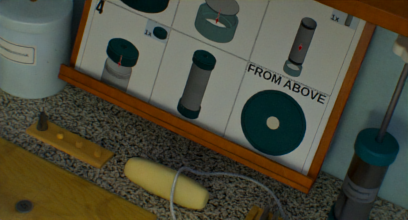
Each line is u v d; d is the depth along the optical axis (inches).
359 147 42.40
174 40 46.39
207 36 45.56
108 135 49.83
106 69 48.50
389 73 44.92
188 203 45.16
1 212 42.41
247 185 48.42
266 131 45.51
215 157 49.95
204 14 45.33
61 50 50.27
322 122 44.15
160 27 46.54
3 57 49.67
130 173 46.24
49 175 45.21
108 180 46.68
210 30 45.41
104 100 52.52
